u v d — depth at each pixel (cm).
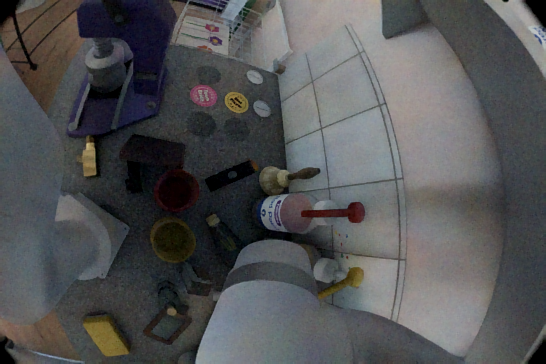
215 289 35.3
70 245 11.0
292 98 49.3
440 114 20.5
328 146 39.5
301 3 44.6
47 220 6.4
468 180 17.5
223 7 140.5
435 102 20.8
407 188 26.2
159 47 19.0
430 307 19.2
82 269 12.7
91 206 21.6
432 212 22.3
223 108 42.7
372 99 30.0
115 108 26.6
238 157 43.5
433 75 19.9
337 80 36.3
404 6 15.4
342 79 35.2
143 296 26.4
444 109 19.7
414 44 21.0
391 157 27.8
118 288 23.9
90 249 15.7
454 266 17.8
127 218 27.9
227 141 42.3
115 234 24.0
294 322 7.7
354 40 30.9
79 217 17.7
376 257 29.2
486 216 14.7
